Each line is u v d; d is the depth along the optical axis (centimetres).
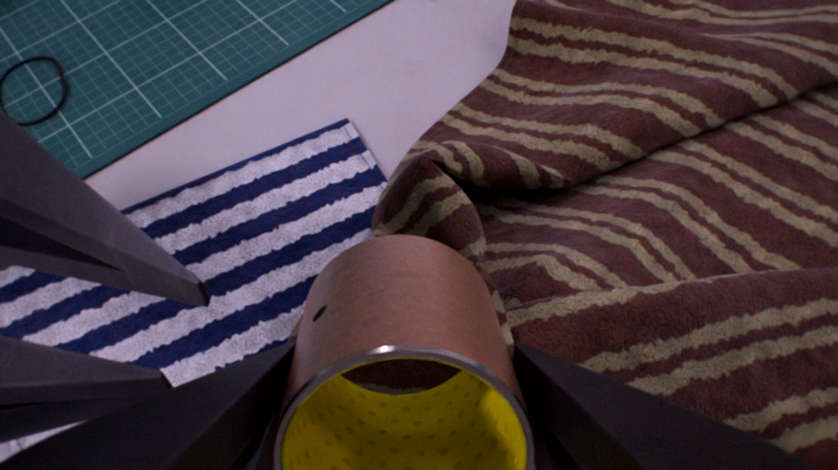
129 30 50.5
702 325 28.1
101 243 14.1
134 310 36.7
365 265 14.0
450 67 45.8
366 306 12.3
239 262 37.9
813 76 36.8
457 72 45.4
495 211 37.5
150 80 47.1
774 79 36.4
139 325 36.2
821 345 29.8
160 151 43.7
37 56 49.3
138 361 35.0
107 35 50.4
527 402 13.3
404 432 15.6
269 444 12.6
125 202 41.6
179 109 45.3
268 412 12.4
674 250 32.1
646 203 33.7
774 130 36.6
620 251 31.1
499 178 35.6
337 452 14.2
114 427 9.2
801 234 32.9
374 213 37.8
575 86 41.1
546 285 29.3
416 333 11.2
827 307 29.9
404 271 13.5
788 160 35.5
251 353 34.7
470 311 12.8
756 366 28.7
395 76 45.7
